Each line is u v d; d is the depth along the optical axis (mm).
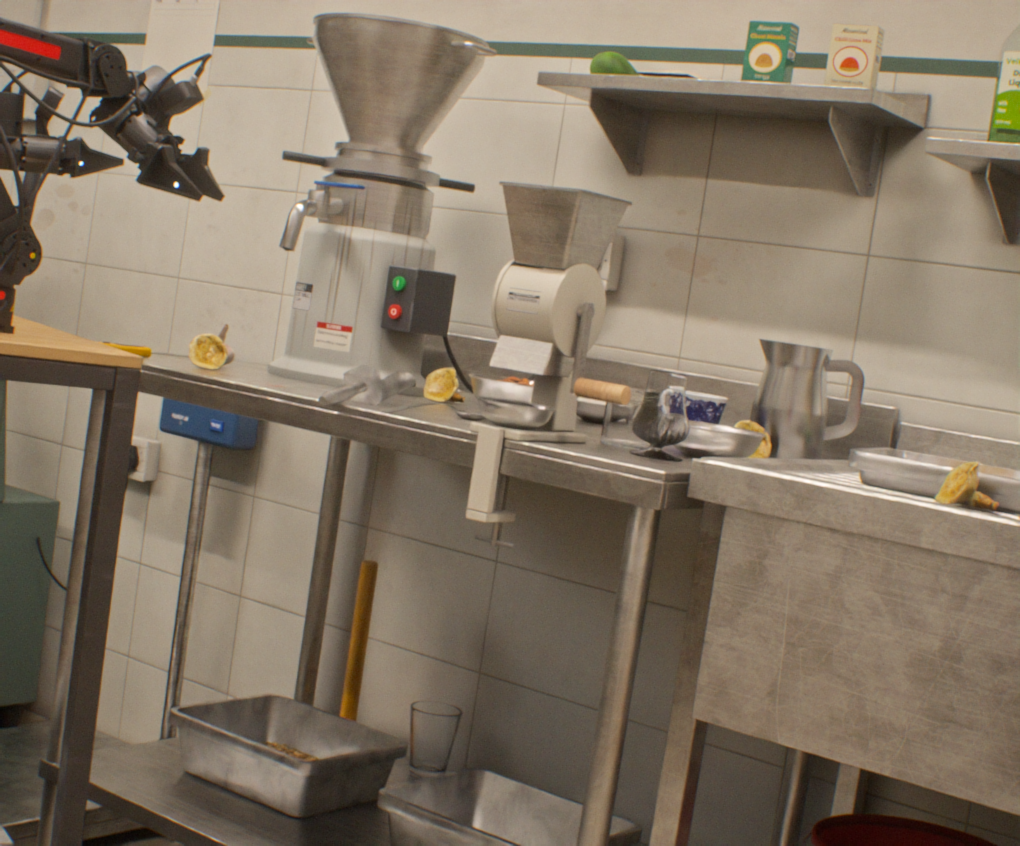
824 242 2519
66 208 3584
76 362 1982
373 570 2860
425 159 2621
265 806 2534
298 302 2615
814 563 1842
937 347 2407
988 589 1723
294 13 3198
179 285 3360
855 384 2358
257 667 3193
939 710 1749
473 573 2893
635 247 2720
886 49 2469
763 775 2548
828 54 2525
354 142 2615
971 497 1842
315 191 2534
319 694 3096
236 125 3280
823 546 1836
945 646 1748
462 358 2902
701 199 2649
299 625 3132
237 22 3291
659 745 2660
